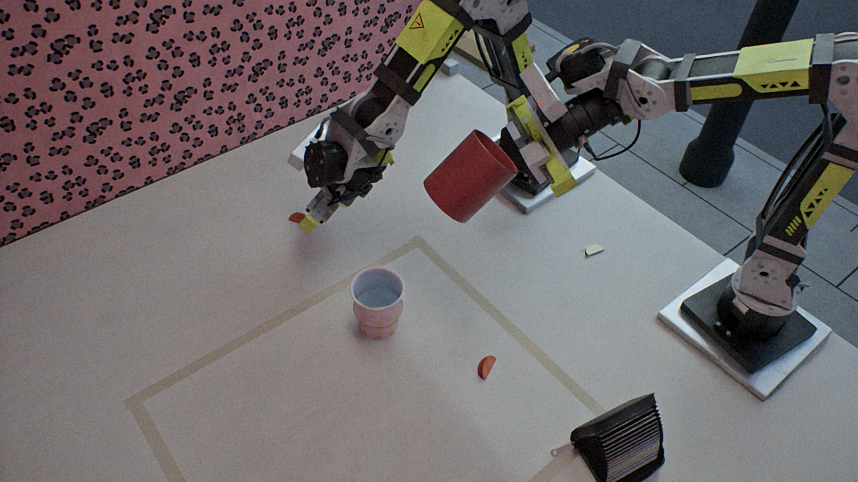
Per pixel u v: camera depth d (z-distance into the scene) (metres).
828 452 0.883
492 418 0.904
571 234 1.148
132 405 0.902
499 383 0.942
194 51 1.107
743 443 0.888
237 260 1.087
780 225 0.840
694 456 0.874
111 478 0.833
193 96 1.157
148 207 1.166
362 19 1.296
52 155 1.057
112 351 0.961
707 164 2.350
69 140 1.060
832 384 0.955
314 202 1.034
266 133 1.312
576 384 0.944
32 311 1.006
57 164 1.071
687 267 1.103
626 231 1.157
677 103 0.795
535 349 0.983
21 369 0.937
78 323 0.993
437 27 0.889
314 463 0.853
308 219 0.992
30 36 0.933
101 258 1.082
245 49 1.168
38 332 0.980
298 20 1.202
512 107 0.958
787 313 0.925
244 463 0.851
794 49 0.739
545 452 0.872
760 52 0.760
